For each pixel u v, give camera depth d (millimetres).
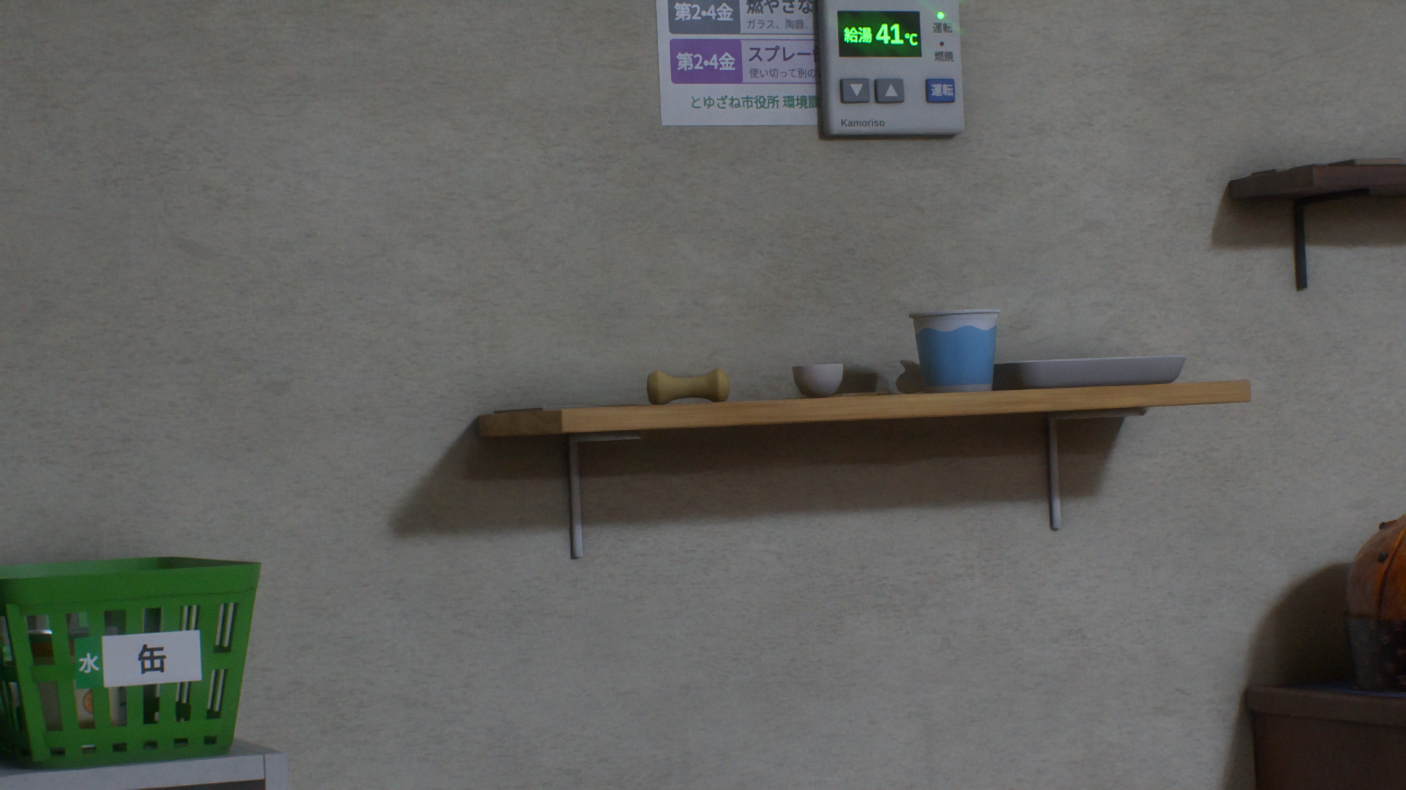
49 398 2476
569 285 2640
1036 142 2807
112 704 2289
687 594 2672
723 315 2691
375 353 2576
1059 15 2819
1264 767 2856
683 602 2670
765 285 2706
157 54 2515
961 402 2549
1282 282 2897
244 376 2535
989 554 2779
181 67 2522
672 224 2675
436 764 2586
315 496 2554
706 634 2677
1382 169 2781
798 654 2708
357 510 2567
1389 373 2938
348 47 2574
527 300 2625
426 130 2597
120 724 2304
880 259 2747
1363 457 2925
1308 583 2899
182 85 2522
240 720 2526
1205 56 2873
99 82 2497
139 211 2507
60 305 2481
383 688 2571
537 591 2622
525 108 2629
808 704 2710
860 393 2656
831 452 2725
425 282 2593
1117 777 2820
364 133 2577
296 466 2549
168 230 2515
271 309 2544
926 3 2750
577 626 2634
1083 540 2814
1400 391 2942
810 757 2710
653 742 2657
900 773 2741
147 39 2513
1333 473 2912
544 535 2626
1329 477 2911
